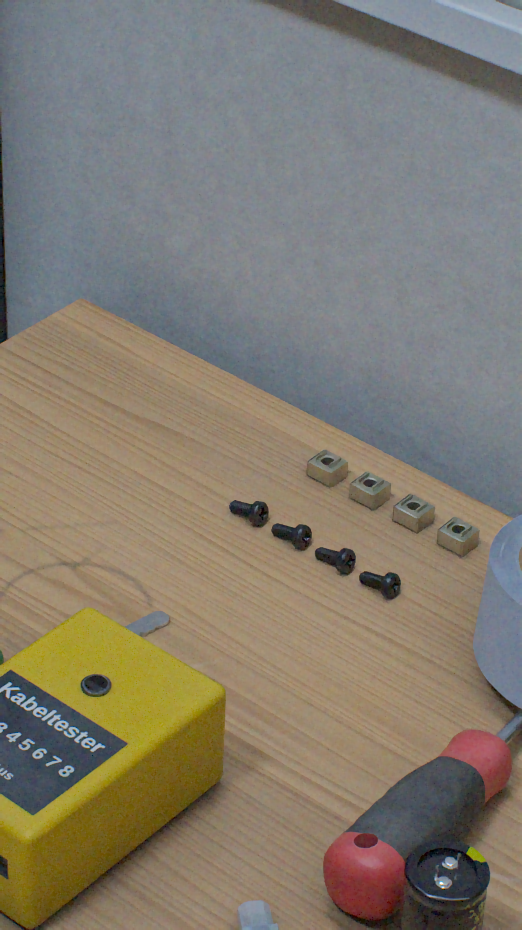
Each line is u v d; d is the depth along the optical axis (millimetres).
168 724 877
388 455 1107
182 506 1069
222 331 1188
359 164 1073
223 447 1107
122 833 878
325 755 942
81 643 912
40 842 834
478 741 917
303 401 1171
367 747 947
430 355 1098
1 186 1252
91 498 1071
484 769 907
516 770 939
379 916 860
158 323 1218
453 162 1035
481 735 920
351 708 965
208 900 877
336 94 1063
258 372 1184
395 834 865
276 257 1137
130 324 1188
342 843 862
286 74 1078
